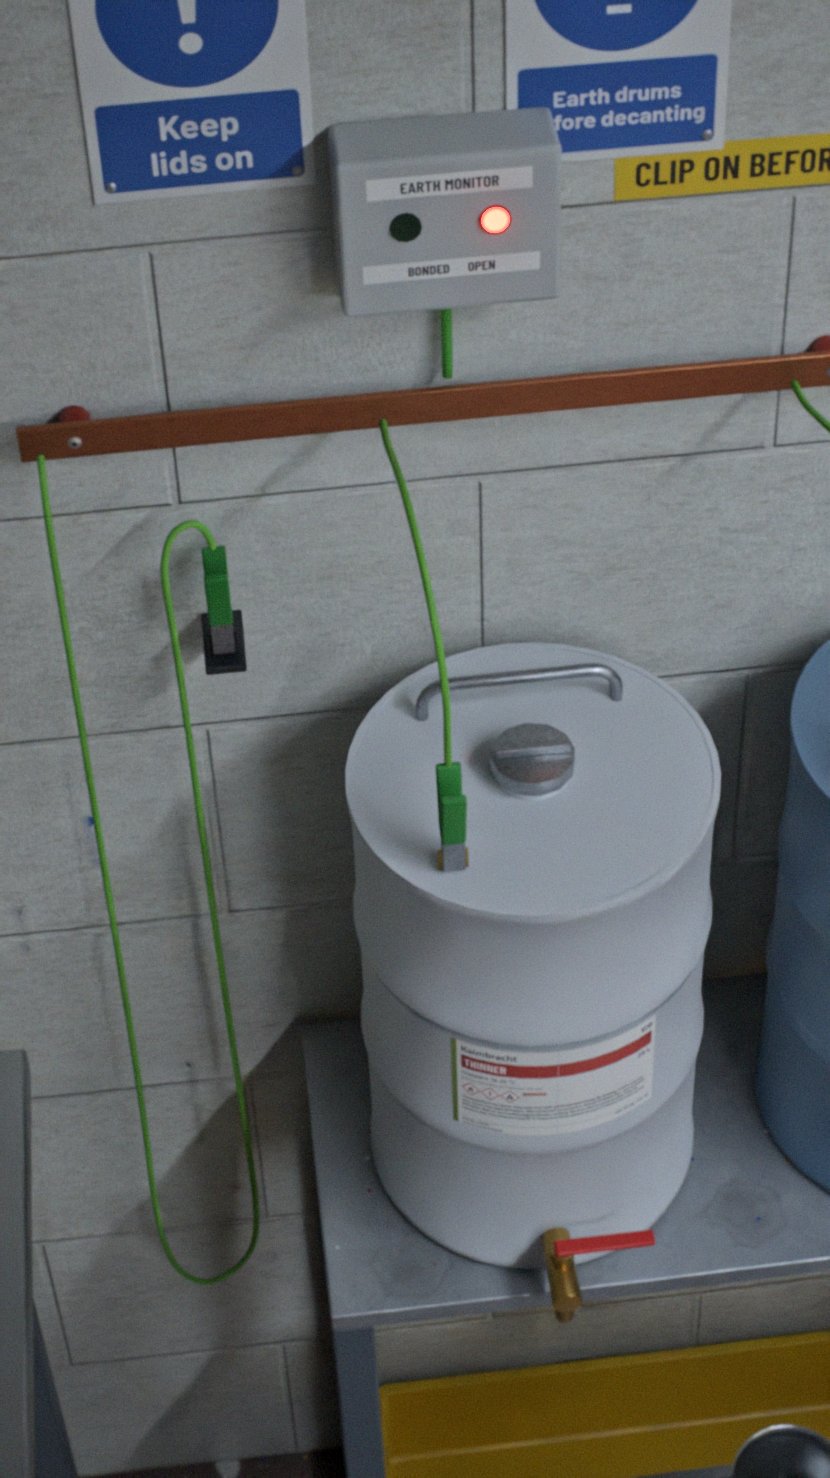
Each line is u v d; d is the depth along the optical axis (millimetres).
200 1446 2780
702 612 2008
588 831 1835
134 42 1606
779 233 1768
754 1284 2684
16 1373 1868
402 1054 1967
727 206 1748
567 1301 2005
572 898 1790
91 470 1840
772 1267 2084
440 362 1811
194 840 2118
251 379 1802
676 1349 2723
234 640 1902
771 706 2089
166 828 2104
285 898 2180
